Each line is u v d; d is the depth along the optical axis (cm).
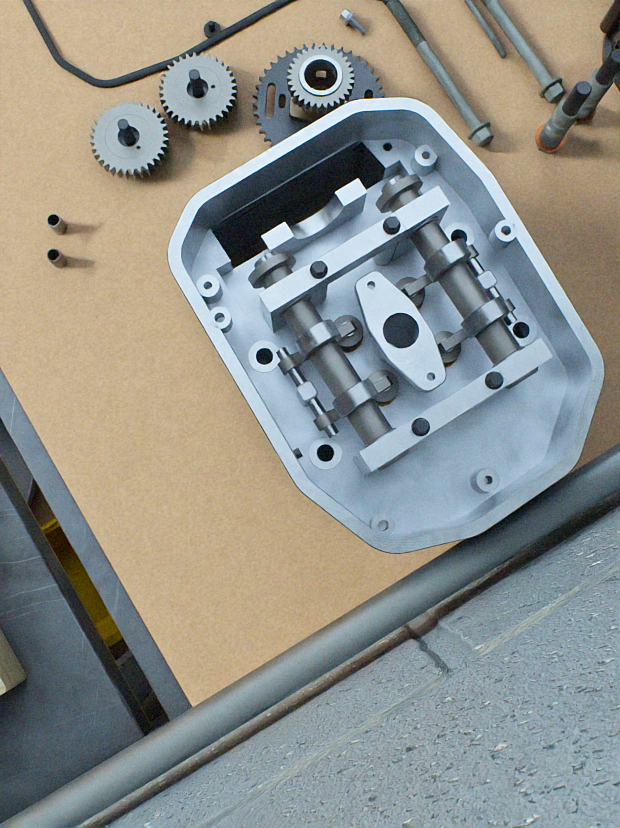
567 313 44.1
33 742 60.9
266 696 44.1
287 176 47.9
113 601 52.5
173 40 57.3
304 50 52.3
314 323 43.0
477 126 54.8
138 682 72.5
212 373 54.3
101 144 54.7
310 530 53.1
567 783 20.4
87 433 53.7
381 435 42.1
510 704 27.7
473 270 45.7
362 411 42.4
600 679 25.3
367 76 56.0
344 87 52.0
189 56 56.9
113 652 130.6
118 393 54.1
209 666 52.0
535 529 45.3
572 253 55.6
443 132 45.3
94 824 46.5
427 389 43.5
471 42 57.5
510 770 22.9
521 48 56.3
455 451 46.5
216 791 38.6
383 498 46.1
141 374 54.3
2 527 62.9
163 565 52.7
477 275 45.7
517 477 46.4
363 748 32.2
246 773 38.6
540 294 45.4
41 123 56.4
